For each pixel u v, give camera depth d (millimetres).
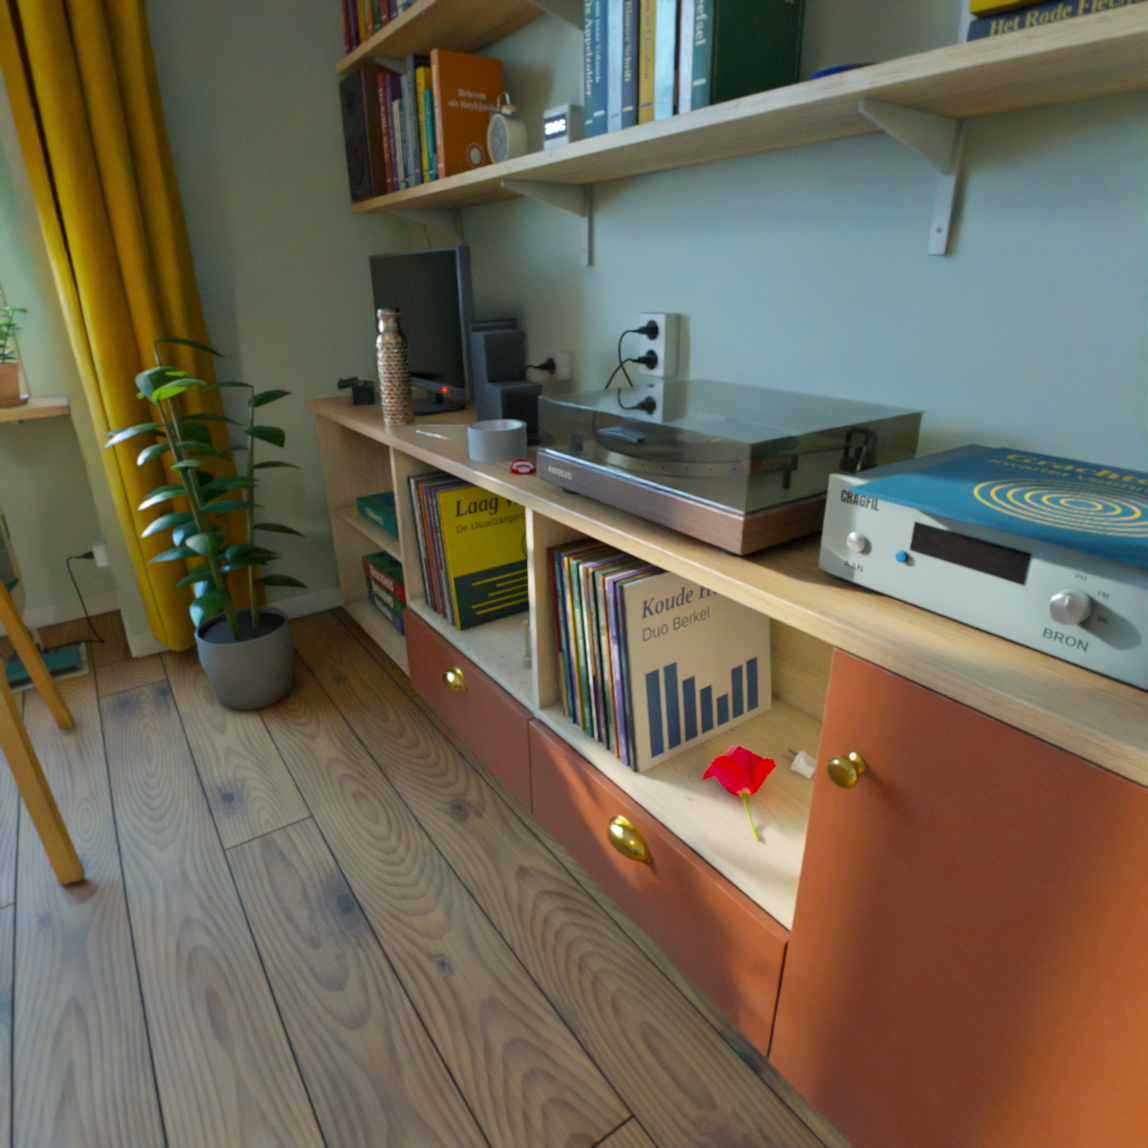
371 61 1742
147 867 1374
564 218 1579
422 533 1653
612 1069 1009
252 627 1900
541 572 1214
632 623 1072
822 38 998
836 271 1070
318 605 2449
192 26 1770
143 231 1697
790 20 953
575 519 1021
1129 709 538
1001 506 615
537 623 1244
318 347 2201
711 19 885
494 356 1453
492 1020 1081
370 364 2310
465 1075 1003
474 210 1882
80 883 1334
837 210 1045
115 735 1787
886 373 1043
